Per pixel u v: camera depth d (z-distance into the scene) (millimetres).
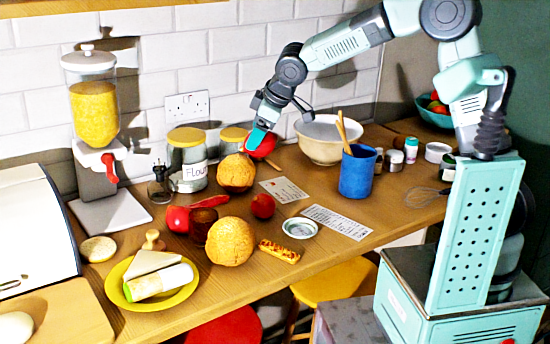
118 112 1526
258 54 1722
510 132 2245
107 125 1347
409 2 975
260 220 1492
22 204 1207
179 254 1243
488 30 2219
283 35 1748
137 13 1441
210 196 1598
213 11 1568
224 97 1715
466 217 865
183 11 1514
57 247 1208
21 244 1170
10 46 1297
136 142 1596
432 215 1563
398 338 1075
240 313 1537
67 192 1535
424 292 1007
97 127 1335
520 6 2082
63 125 1453
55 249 1205
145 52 1499
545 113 2102
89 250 1308
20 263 1166
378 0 1929
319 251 1375
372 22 1011
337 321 1268
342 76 1982
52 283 1225
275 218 1505
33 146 1425
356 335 1231
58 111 1426
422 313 968
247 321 1510
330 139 1911
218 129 1753
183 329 1150
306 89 1903
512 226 970
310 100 1937
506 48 2172
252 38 1683
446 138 2091
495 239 903
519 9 2088
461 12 926
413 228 1527
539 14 2027
